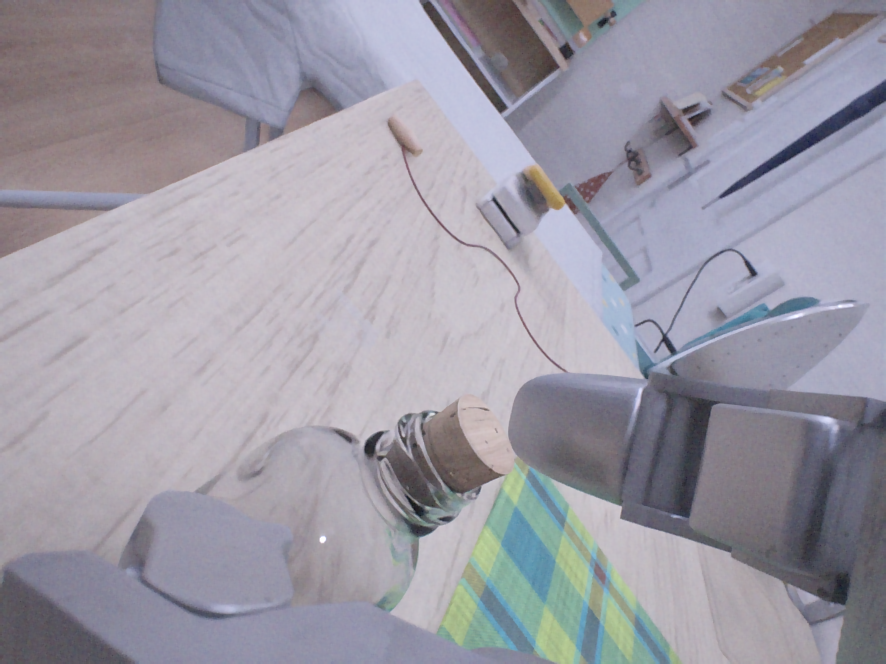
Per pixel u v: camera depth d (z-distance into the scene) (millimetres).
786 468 91
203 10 701
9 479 156
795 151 1707
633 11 2821
